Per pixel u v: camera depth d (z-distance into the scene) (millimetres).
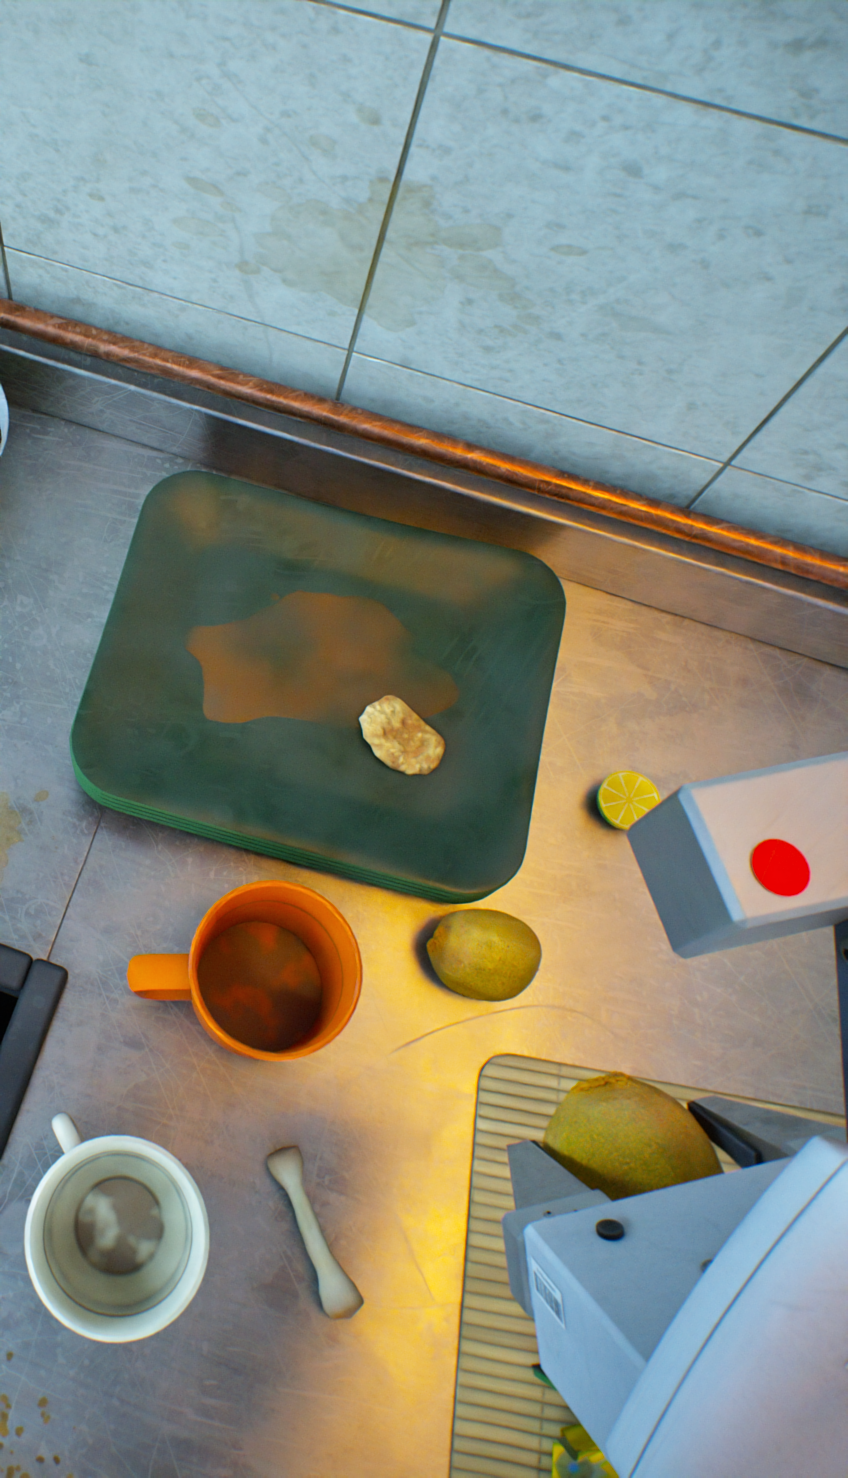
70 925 643
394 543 681
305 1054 534
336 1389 565
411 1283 581
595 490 641
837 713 688
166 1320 516
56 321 679
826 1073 617
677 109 440
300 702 655
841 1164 184
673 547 659
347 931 553
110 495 737
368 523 684
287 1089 613
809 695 692
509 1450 553
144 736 647
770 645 703
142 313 668
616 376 579
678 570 666
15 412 758
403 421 660
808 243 473
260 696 657
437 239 540
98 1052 619
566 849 659
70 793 669
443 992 631
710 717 687
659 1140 325
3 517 731
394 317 597
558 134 468
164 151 550
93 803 667
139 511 733
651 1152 323
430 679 661
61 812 665
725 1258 189
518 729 641
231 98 509
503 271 544
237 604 676
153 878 652
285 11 462
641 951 639
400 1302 578
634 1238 269
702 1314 185
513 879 653
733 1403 175
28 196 612
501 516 680
